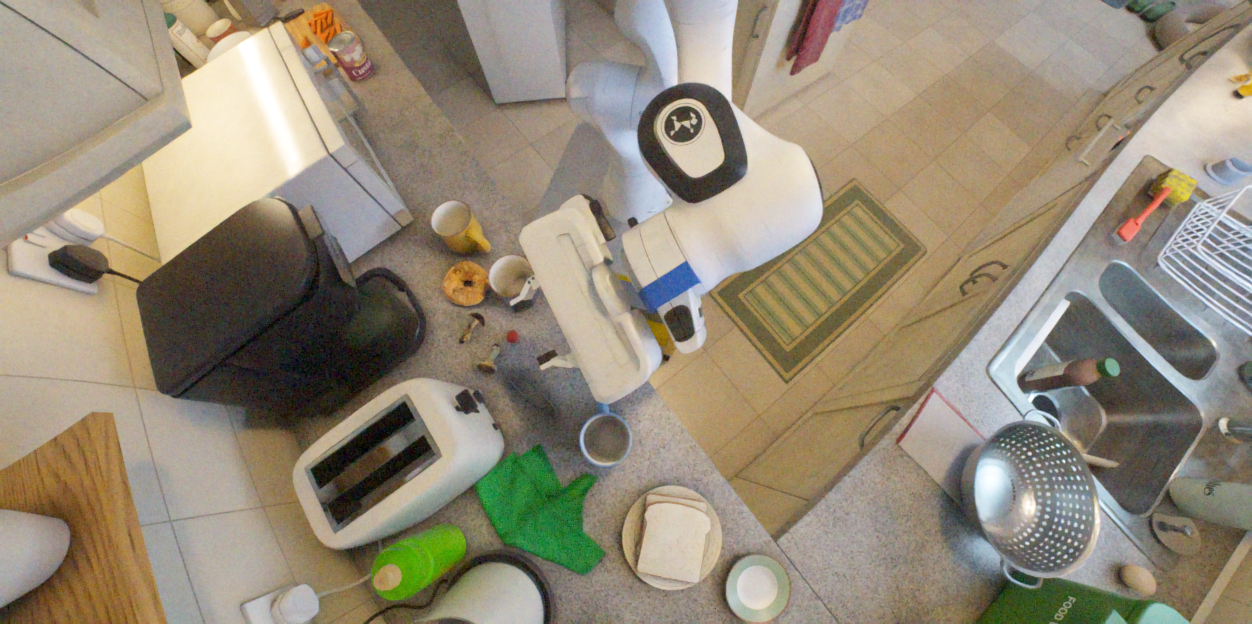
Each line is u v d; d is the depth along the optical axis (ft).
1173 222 2.772
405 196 2.937
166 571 1.240
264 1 3.628
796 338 5.521
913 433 2.297
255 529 1.700
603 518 2.213
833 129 6.721
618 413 2.401
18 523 0.797
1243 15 4.633
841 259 5.893
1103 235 2.716
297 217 1.638
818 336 5.522
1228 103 3.186
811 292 5.734
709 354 5.500
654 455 2.319
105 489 0.924
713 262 1.159
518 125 6.862
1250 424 2.116
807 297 5.711
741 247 1.119
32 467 0.946
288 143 2.042
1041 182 5.013
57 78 1.044
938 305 4.317
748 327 5.589
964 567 2.043
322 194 2.168
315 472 1.754
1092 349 2.695
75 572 0.857
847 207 6.183
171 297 1.524
